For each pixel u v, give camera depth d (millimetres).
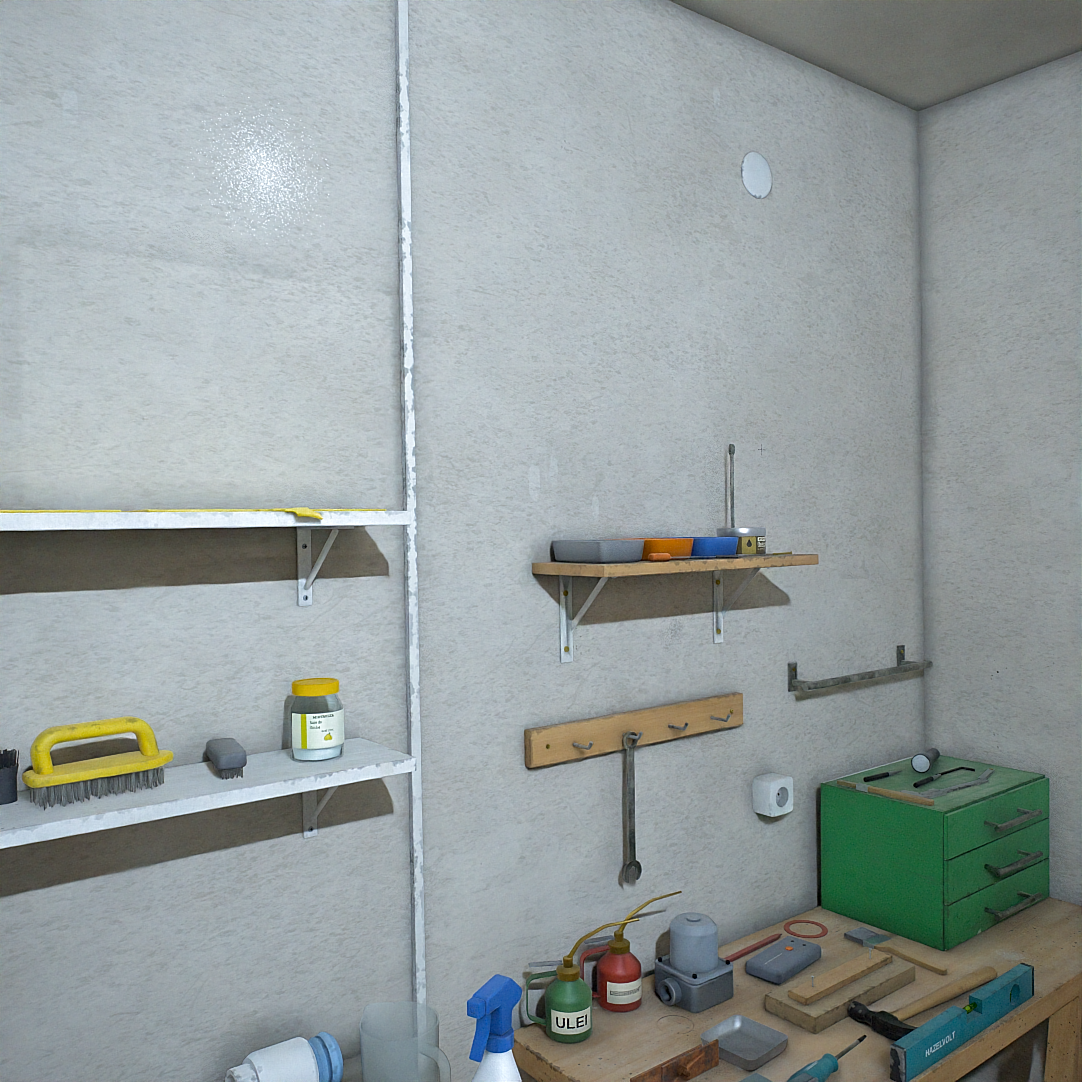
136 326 1197
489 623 1522
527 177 1563
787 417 1964
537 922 1582
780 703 1955
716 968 1609
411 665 1423
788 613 1969
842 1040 1480
